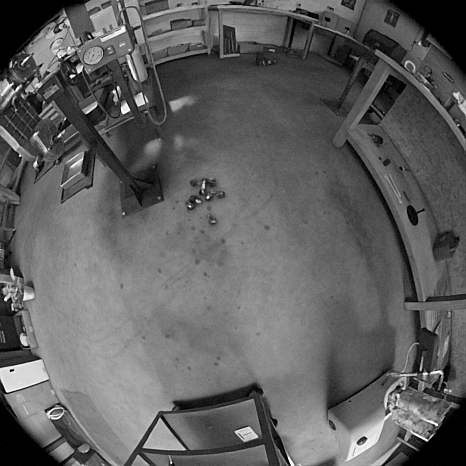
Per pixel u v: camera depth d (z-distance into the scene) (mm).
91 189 1040
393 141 950
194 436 519
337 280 893
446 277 652
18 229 954
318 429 601
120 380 708
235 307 860
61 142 335
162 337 808
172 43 1478
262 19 1281
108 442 460
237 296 875
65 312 799
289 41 1757
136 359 761
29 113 163
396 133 875
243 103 1262
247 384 742
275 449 245
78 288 853
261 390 685
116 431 541
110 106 482
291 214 991
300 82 1445
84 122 404
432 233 748
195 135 1146
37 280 838
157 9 672
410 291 852
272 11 871
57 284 847
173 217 980
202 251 932
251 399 585
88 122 432
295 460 489
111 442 469
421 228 755
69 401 552
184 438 509
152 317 835
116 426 563
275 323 837
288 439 590
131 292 866
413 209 776
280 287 887
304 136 1165
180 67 1545
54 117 662
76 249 920
